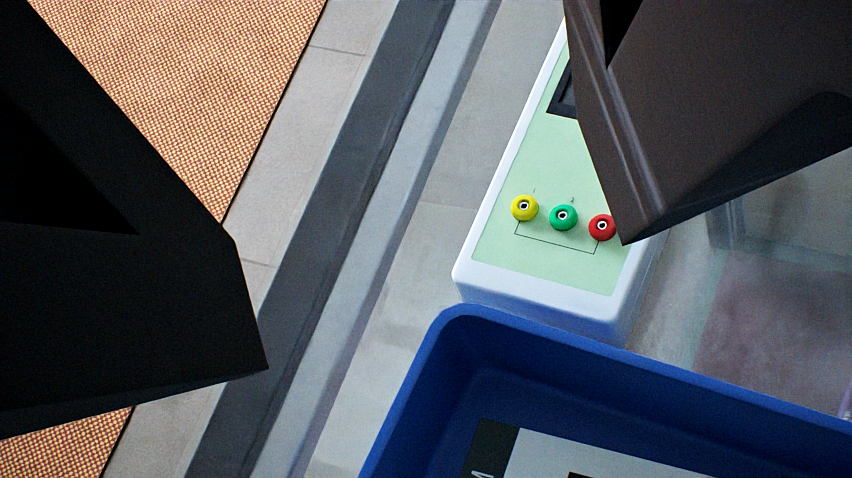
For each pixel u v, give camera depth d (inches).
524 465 20.91
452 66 25.43
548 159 22.38
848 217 53.47
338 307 23.64
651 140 3.27
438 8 25.92
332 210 24.37
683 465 20.43
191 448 65.05
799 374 53.58
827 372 53.38
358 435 63.50
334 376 23.18
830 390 53.03
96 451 65.92
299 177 70.76
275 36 75.17
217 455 22.68
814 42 1.98
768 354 54.22
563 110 22.75
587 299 21.09
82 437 66.43
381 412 63.78
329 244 24.06
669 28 2.78
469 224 67.33
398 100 25.15
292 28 75.17
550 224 21.83
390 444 20.12
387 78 25.43
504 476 20.90
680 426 20.58
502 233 21.94
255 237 69.67
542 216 21.93
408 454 20.64
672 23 2.74
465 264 21.83
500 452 21.09
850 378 53.08
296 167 71.08
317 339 23.44
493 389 21.63
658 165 3.28
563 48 23.31
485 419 21.39
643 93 3.20
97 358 3.15
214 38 76.03
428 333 20.70
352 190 24.47
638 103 3.29
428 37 25.68
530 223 21.92
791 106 2.17
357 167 24.67
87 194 3.49
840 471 19.53
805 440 19.27
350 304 23.61
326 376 23.08
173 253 3.81
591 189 21.96
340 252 24.14
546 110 22.82
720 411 19.68
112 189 3.57
